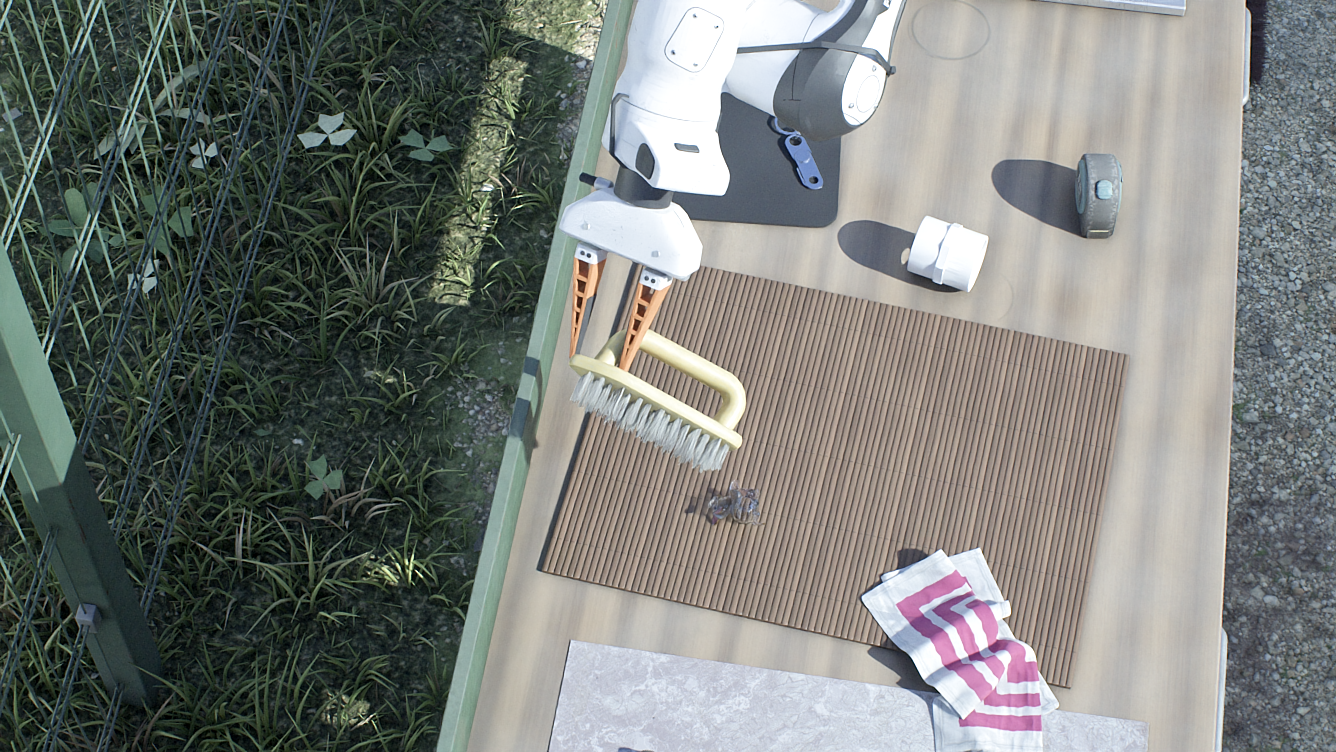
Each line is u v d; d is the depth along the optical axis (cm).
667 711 214.2
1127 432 229.8
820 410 230.6
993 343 234.7
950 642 214.7
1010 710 213.9
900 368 233.1
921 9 258.0
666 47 194.4
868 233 242.2
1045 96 251.7
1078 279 239.3
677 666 216.6
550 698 215.0
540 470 227.5
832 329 235.5
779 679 215.9
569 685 215.6
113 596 286.3
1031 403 231.0
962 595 219.2
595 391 206.3
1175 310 237.3
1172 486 226.6
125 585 290.6
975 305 237.6
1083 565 221.6
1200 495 226.1
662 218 201.0
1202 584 221.1
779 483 226.3
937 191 245.0
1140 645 217.8
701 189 195.0
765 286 238.2
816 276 239.4
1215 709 214.4
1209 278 239.4
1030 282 239.1
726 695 215.1
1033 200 244.5
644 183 200.5
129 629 294.6
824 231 242.3
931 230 235.3
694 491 225.8
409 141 351.4
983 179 245.9
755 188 244.6
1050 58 254.5
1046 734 213.0
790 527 223.8
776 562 221.8
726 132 248.4
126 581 290.8
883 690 215.3
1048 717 213.9
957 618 215.4
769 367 233.2
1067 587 220.4
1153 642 217.9
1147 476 227.2
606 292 238.3
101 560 279.8
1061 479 226.5
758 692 215.2
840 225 242.7
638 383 206.4
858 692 215.2
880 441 228.7
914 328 235.6
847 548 222.6
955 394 231.5
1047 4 258.5
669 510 224.7
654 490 225.9
